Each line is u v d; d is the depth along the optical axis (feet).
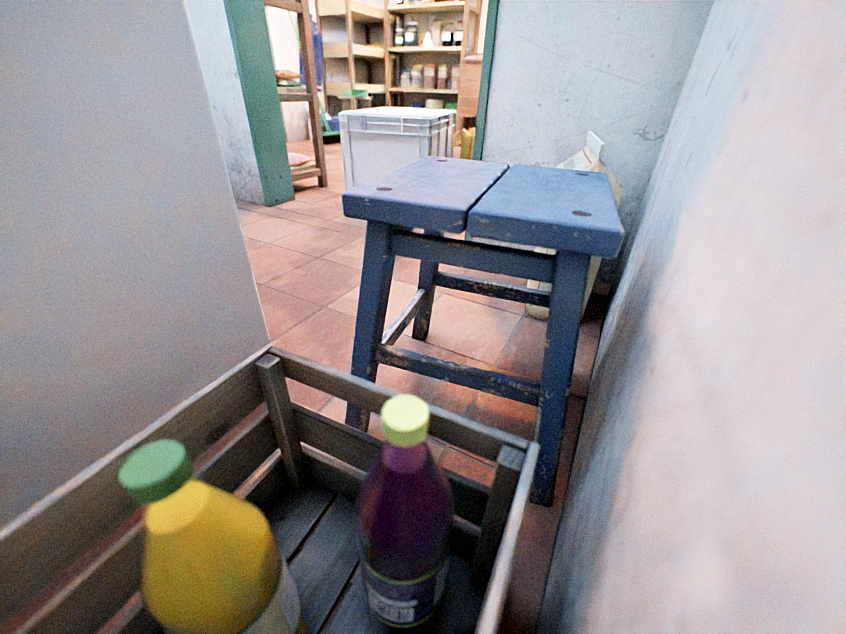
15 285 1.195
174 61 1.406
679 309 0.832
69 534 0.928
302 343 2.831
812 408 0.307
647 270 1.551
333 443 1.531
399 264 4.138
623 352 1.476
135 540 1.102
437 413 1.153
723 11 1.840
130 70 1.297
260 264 4.016
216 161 1.658
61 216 1.246
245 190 5.963
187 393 1.867
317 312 3.230
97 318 1.425
